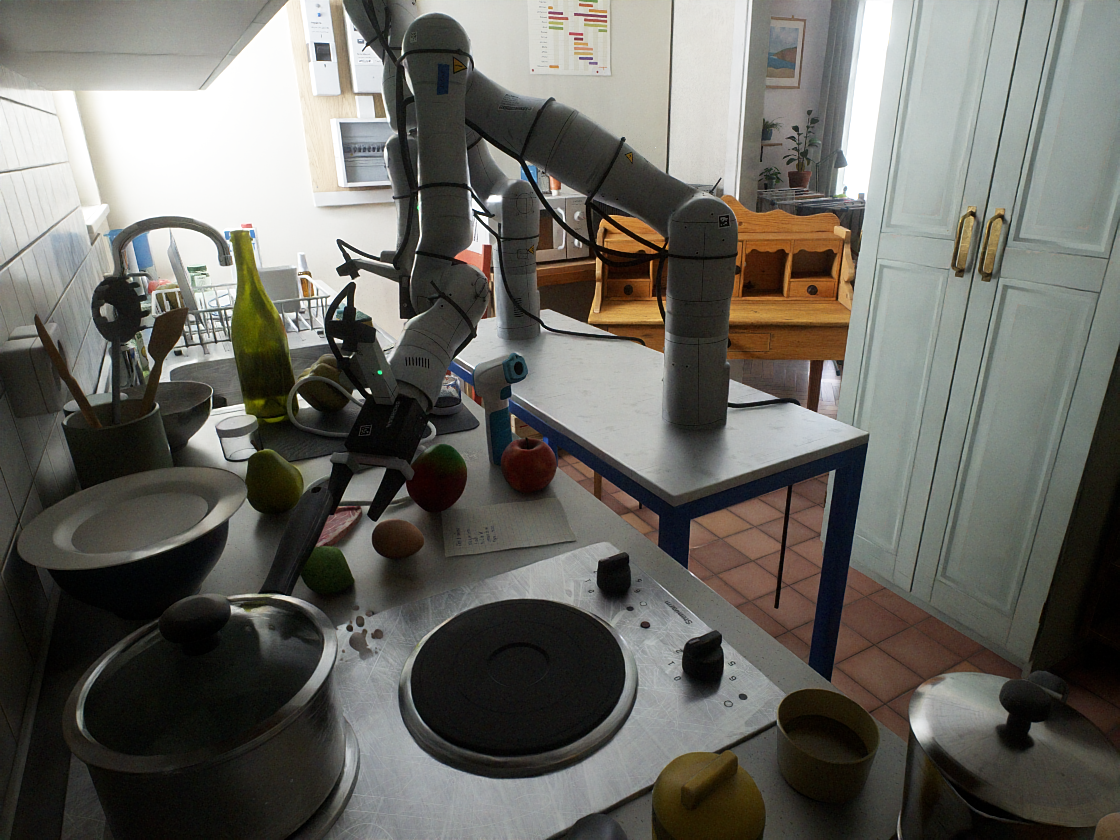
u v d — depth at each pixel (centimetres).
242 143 252.9
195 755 38.9
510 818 46.7
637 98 322.7
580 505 87.0
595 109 314.5
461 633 62.5
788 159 659.7
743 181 303.5
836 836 45.4
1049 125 149.4
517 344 148.6
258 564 76.2
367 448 76.7
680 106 327.0
